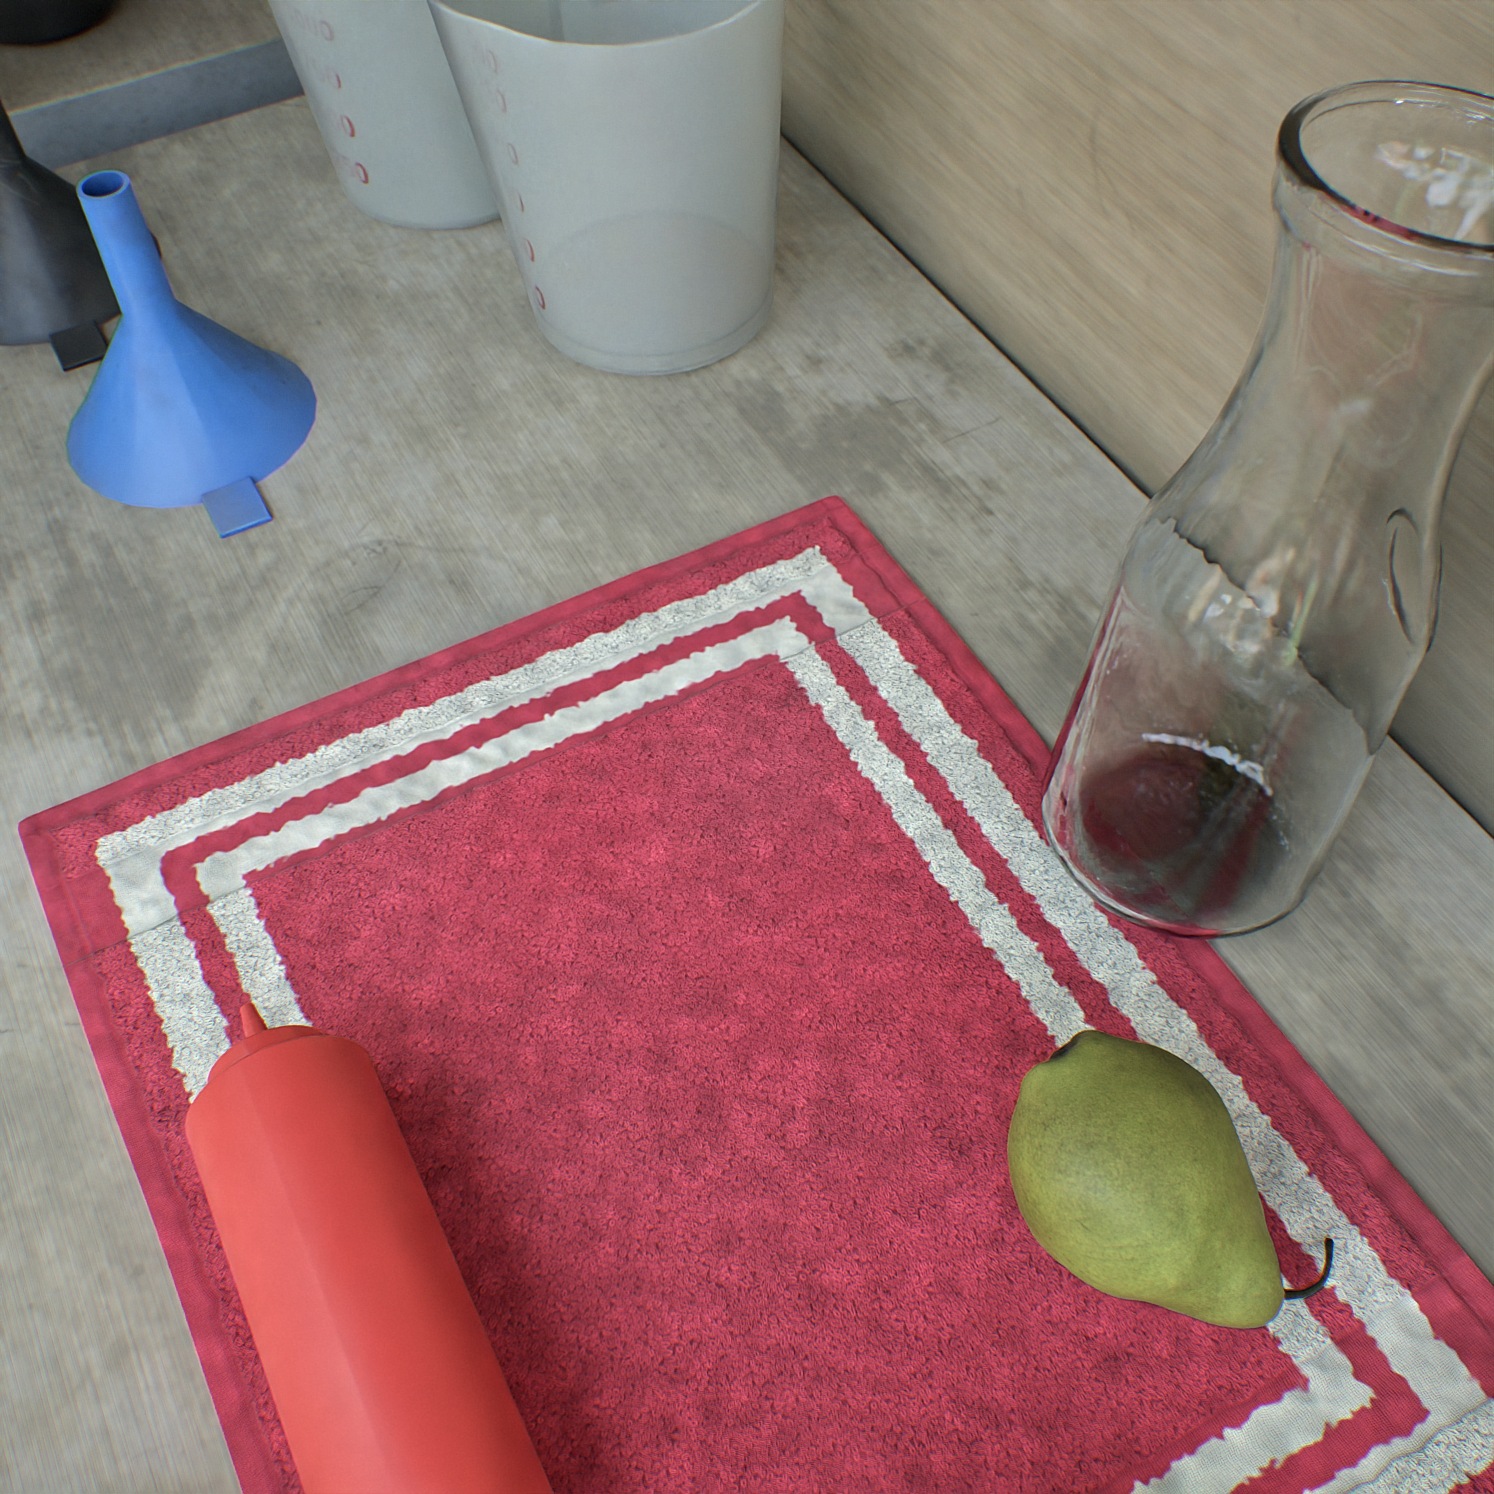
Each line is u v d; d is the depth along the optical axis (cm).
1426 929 56.4
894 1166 51.3
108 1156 52.7
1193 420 65.5
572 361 76.4
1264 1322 46.1
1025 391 74.1
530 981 55.7
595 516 70.0
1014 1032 54.0
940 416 73.3
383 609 67.1
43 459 73.3
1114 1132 45.0
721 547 68.1
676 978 55.6
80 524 70.7
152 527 70.4
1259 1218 46.7
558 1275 49.5
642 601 66.2
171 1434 47.4
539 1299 49.1
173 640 66.4
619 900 57.6
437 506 70.7
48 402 75.7
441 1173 51.6
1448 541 55.4
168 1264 50.1
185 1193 51.5
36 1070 54.7
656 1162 51.6
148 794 61.0
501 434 73.4
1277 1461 45.7
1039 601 66.3
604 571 68.0
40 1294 50.0
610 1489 45.7
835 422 73.2
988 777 60.4
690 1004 55.0
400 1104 53.1
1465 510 54.1
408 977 56.0
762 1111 52.6
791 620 65.5
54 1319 49.6
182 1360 48.7
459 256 81.6
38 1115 53.7
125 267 67.0
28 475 72.7
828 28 79.2
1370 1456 45.7
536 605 67.0
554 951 56.4
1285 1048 53.4
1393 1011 54.5
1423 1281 48.6
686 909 57.3
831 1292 48.9
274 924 57.3
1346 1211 50.0
